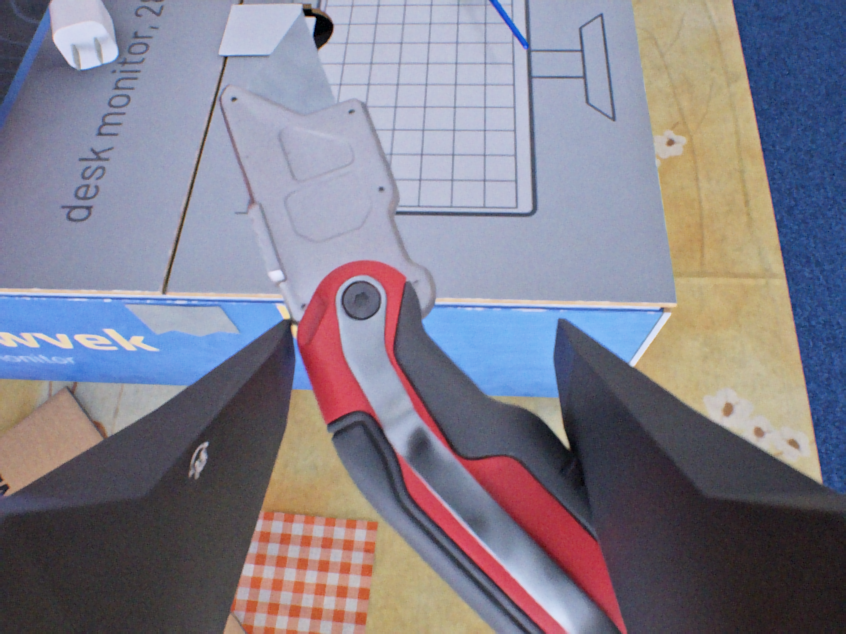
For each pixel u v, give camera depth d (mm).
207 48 358
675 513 79
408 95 335
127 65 355
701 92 502
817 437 1110
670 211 454
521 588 106
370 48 352
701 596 75
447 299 280
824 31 1557
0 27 376
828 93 1465
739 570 67
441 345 327
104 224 306
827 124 1424
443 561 108
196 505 85
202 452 85
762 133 1420
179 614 83
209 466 88
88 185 317
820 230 1300
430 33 355
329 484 378
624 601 97
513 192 303
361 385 112
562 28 352
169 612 80
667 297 275
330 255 124
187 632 85
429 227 296
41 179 320
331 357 113
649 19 544
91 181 318
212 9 373
